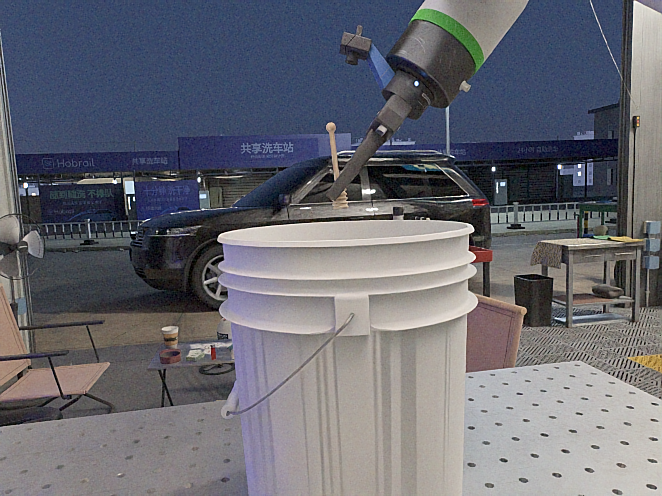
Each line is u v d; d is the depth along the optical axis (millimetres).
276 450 516
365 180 6137
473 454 740
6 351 2739
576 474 681
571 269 4208
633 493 636
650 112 4678
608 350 3667
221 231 5335
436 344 501
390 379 481
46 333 4810
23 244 3108
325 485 496
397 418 489
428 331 492
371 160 6274
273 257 479
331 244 453
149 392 3222
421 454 506
